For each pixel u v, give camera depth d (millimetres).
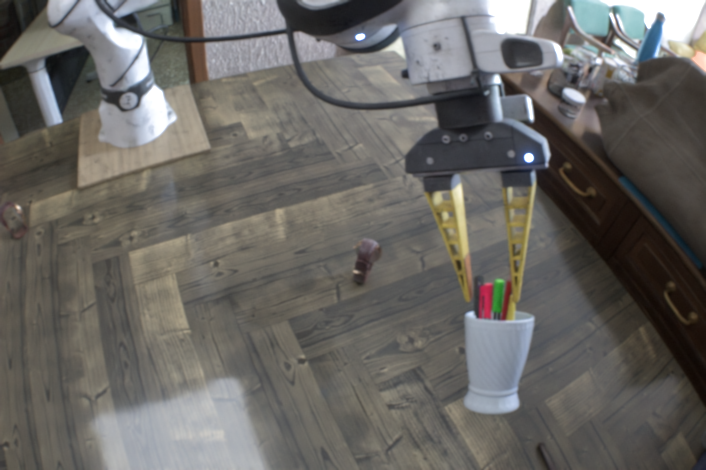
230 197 788
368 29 337
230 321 625
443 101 320
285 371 581
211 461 486
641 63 768
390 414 550
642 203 715
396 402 562
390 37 410
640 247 763
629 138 725
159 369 562
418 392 573
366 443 521
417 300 674
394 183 843
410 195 825
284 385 568
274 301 654
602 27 2404
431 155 362
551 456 497
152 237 714
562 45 2381
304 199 797
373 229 762
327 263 708
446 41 296
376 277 697
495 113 328
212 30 1686
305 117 966
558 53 273
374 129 955
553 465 486
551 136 929
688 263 629
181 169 829
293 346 608
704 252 582
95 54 688
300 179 831
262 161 858
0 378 501
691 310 650
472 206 820
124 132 828
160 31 3093
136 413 513
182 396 540
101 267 662
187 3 1528
